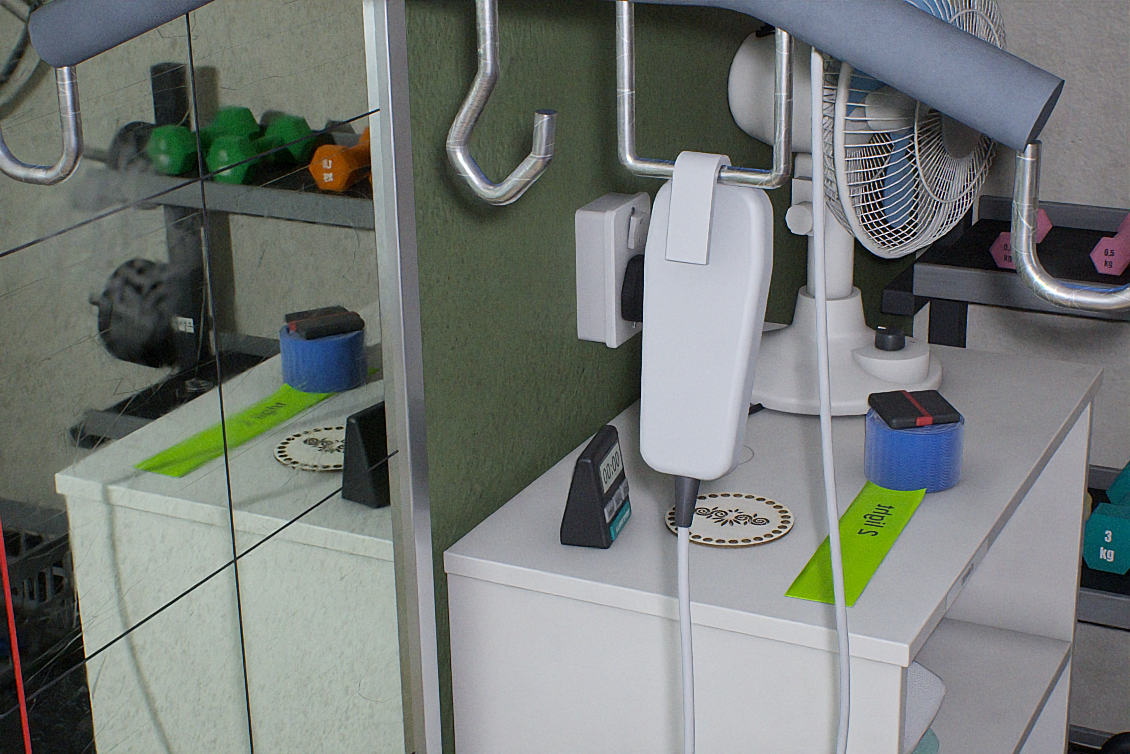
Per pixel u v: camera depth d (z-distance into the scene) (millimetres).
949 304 2461
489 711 1526
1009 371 1835
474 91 849
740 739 1428
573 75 1616
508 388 1588
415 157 1406
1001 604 1947
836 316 1775
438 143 1433
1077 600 1919
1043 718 1966
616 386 1781
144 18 909
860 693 1370
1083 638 2672
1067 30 2420
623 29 809
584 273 1669
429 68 1407
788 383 1751
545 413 1656
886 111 1677
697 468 841
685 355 837
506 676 1507
